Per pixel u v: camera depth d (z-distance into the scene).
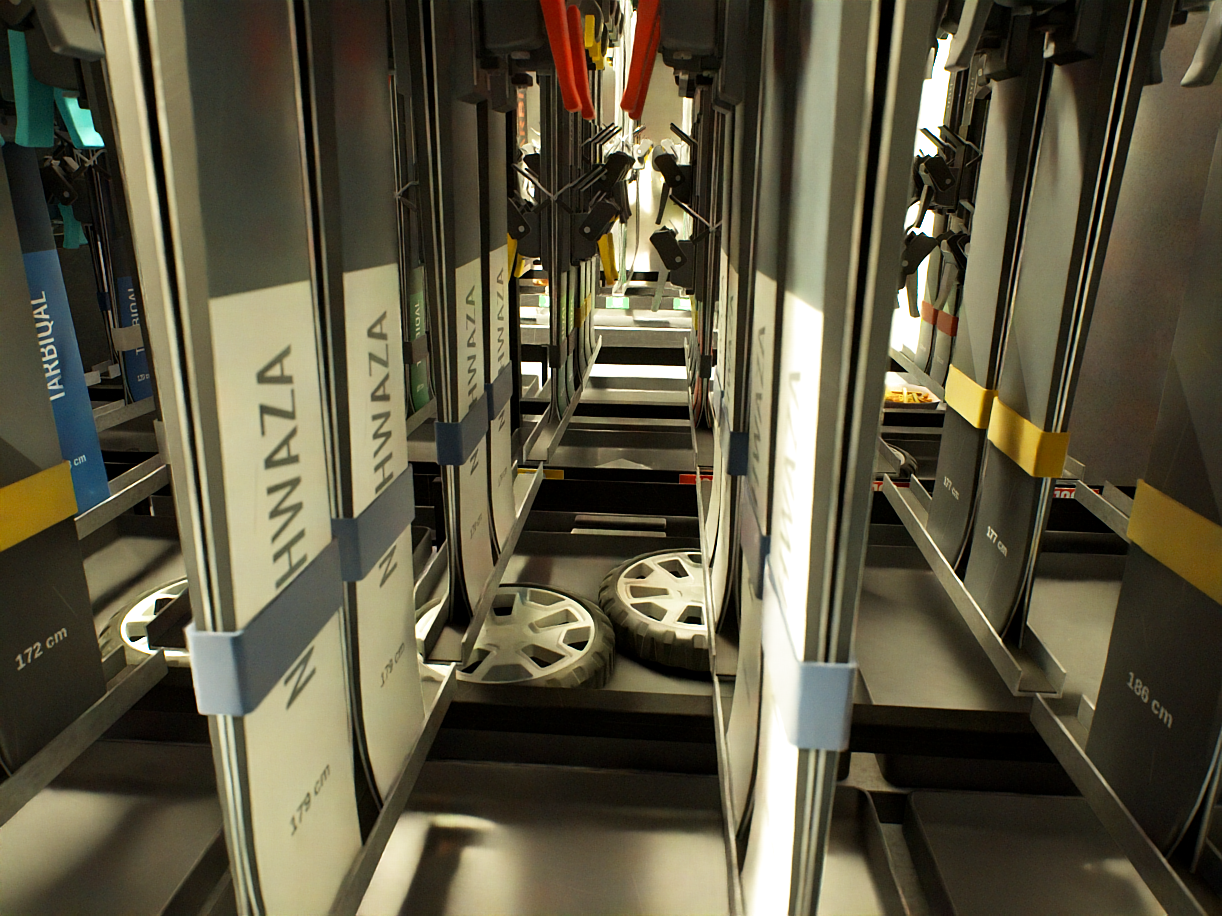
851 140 0.278
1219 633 0.456
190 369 0.317
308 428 0.402
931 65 1.215
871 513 1.137
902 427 1.842
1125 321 1.502
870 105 0.296
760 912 0.421
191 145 0.295
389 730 0.551
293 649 0.393
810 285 0.312
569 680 0.809
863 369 0.298
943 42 2.576
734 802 0.535
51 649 0.587
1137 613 0.536
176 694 0.718
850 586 0.320
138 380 1.468
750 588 0.522
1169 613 0.501
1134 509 0.536
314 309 0.442
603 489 1.155
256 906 0.384
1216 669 0.458
